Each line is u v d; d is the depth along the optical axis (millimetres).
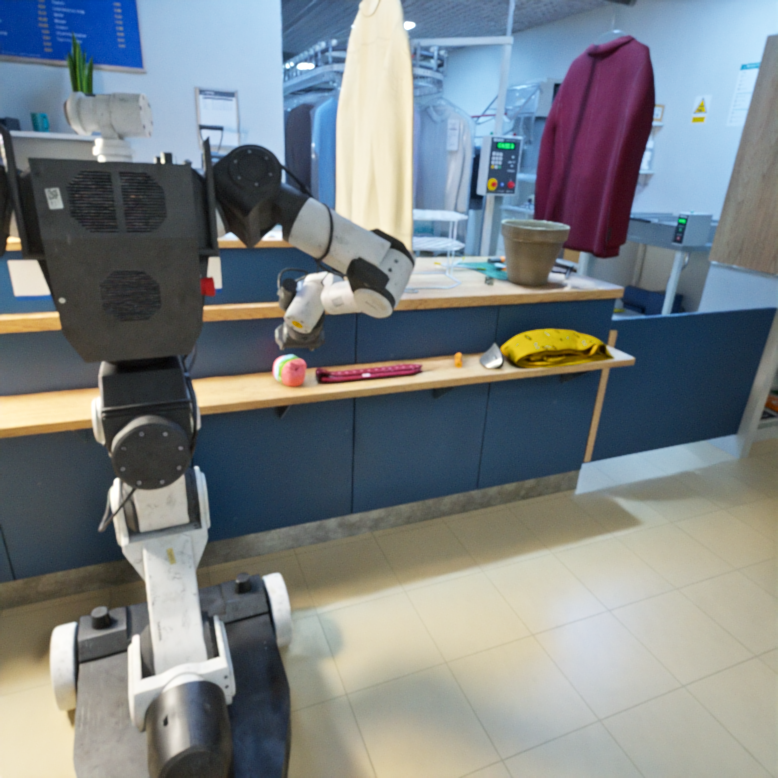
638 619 1800
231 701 1195
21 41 2966
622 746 1402
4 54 2960
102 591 1796
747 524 2318
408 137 1565
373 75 1698
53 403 1457
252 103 3493
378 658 1610
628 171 1923
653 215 4417
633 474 2650
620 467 2706
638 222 4301
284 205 968
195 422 953
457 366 1854
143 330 855
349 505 2051
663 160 4896
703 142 4526
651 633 1748
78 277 780
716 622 1804
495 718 1455
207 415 1715
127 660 1365
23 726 1373
